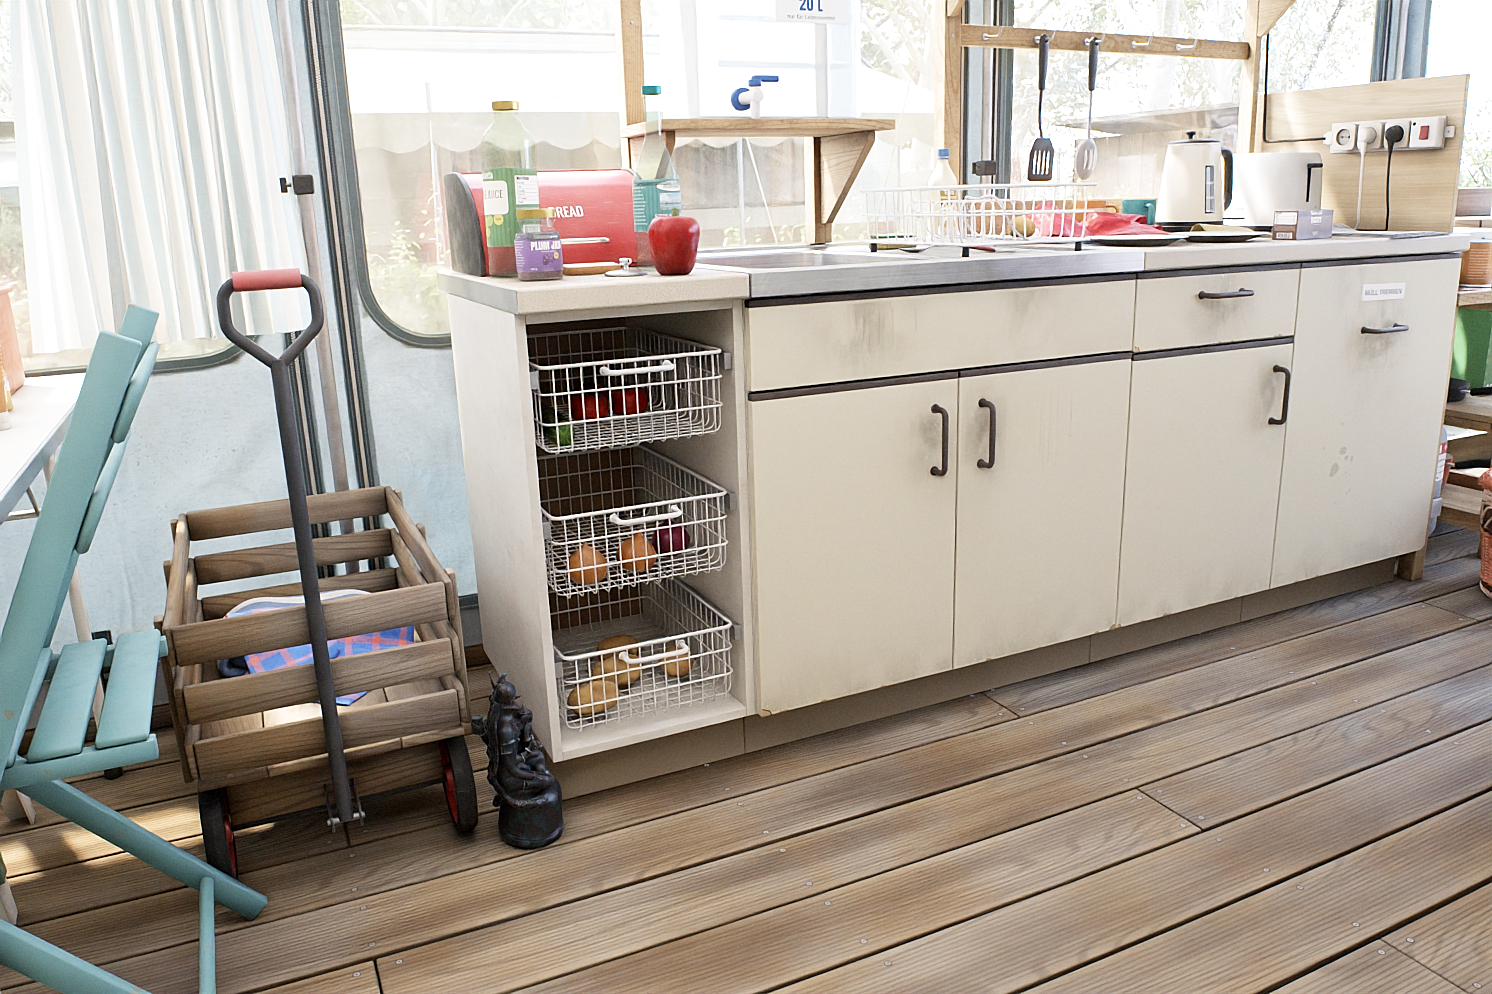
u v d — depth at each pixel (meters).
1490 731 1.914
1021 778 1.832
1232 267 2.096
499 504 1.828
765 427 1.737
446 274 1.972
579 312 1.584
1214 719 2.008
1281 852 1.593
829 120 2.046
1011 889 1.537
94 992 1.106
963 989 1.344
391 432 2.164
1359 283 2.267
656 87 1.720
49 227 1.815
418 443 2.191
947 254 2.048
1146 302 2.020
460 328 1.927
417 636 1.964
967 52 2.518
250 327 1.968
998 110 2.593
